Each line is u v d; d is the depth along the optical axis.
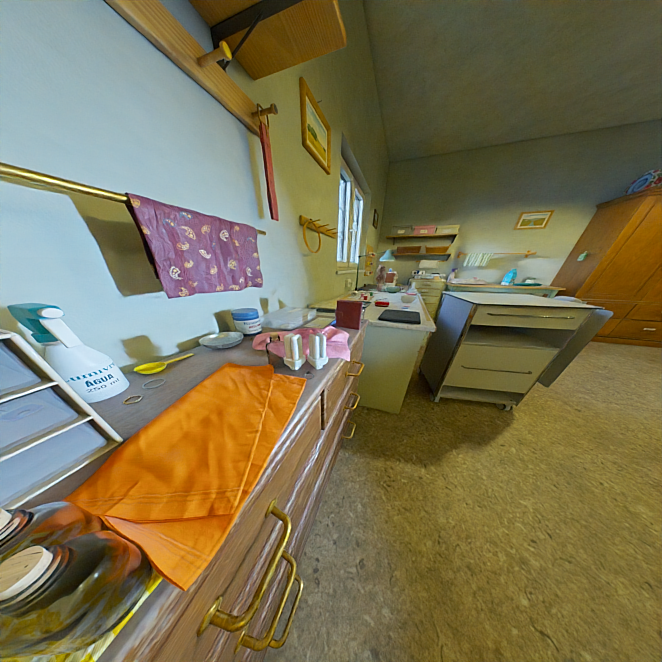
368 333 0.894
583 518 0.641
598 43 1.123
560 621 0.453
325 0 0.350
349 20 0.876
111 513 0.149
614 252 1.827
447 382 1.072
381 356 0.933
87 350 0.274
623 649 0.421
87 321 0.319
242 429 0.237
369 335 0.898
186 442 0.219
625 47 1.142
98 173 0.298
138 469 0.189
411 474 0.774
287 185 0.714
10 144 0.232
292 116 0.664
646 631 0.442
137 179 0.340
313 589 0.495
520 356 0.917
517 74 1.305
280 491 0.271
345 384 0.587
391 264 2.977
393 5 0.967
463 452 0.868
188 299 0.465
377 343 0.905
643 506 0.675
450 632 0.438
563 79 1.337
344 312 0.623
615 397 1.250
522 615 0.461
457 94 1.459
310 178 0.846
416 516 0.643
